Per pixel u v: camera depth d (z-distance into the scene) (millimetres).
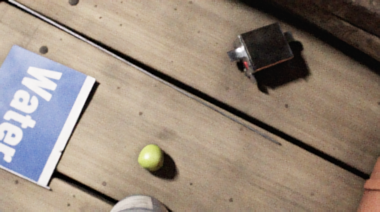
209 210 423
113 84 433
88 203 409
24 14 434
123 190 415
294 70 465
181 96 441
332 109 462
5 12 431
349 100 467
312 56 471
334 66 472
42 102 418
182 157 429
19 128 409
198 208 422
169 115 435
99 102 428
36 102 417
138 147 425
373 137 463
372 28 389
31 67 422
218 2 467
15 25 430
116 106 430
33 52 428
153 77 440
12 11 432
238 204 428
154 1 457
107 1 450
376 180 421
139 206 277
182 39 453
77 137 419
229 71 454
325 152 453
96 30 442
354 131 461
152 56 445
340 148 456
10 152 404
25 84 418
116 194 414
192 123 437
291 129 452
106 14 447
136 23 450
